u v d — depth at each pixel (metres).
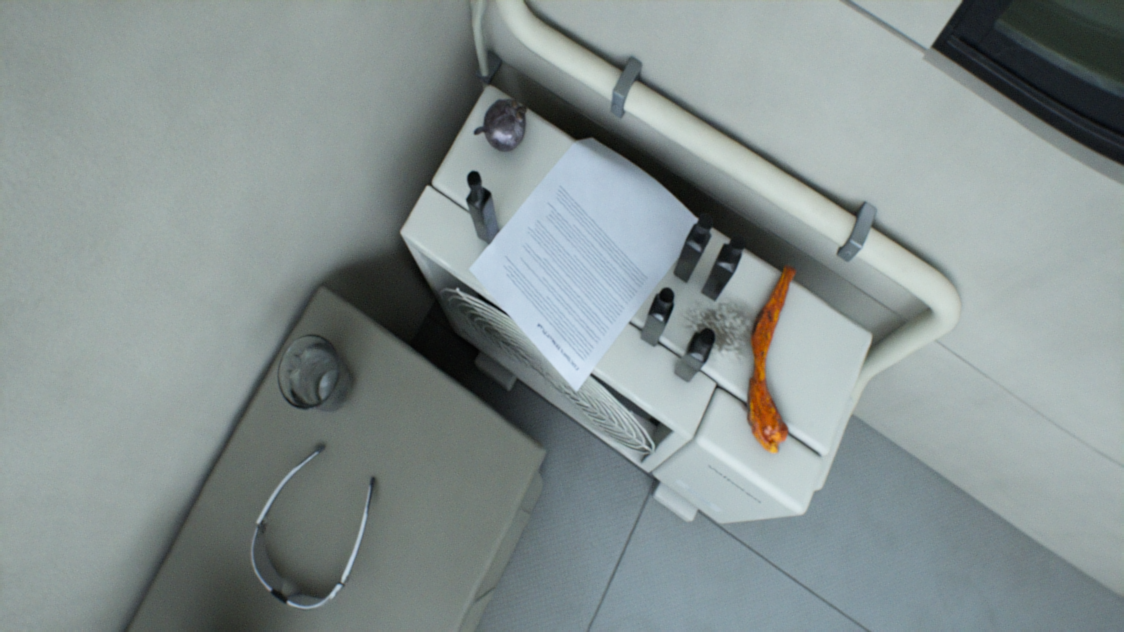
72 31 0.489
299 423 0.943
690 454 0.994
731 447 0.904
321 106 0.839
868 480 1.435
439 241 0.979
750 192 1.034
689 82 0.914
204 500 0.918
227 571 0.894
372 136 0.984
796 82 0.796
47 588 0.724
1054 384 0.931
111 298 0.641
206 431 0.903
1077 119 0.617
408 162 1.126
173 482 0.875
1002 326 0.908
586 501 1.431
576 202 0.992
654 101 0.931
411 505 0.915
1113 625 1.357
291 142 0.814
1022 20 0.635
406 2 0.915
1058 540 1.328
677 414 0.915
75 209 0.558
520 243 0.977
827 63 0.743
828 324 0.944
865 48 0.695
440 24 1.027
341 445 0.935
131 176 0.604
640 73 0.956
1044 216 0.710
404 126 1.060
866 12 0.664
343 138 0.916
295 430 0.941
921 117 0.719
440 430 0.939
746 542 1.408
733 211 1.107
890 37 0.664
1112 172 0.628
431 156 1.198
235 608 0.883
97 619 0.831
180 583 0.890
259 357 0.954
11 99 0.472
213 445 0.935
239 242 0.802
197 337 0.801
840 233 0.889
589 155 1.010
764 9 0.738
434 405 0.947
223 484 0.923
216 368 0.866
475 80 1.233
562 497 1.434
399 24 0.923
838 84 0.758
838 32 0.700
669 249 0.972
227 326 0.851
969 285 0.887
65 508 0.695
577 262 0.969
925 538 1.403
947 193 0.782
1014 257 0.790
